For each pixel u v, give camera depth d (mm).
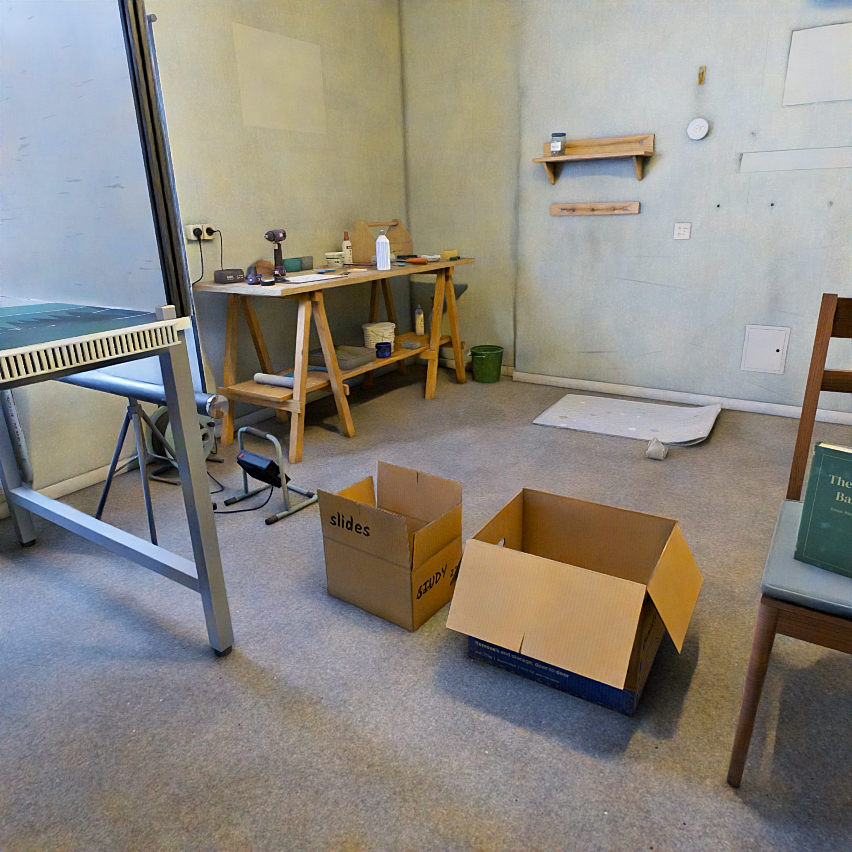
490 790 1194
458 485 1732
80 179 1414
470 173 3862
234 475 2683
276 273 2970
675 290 3307
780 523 1233
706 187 3085
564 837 1100
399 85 3915
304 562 1998
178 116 2702
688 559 1470
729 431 3005
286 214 3307
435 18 3694
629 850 1073
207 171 2867
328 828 1130
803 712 1349
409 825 1131
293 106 3229
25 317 1386
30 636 1680
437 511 1796
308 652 1588
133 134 1257
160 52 2588
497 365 3935
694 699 1396
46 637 1674
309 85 3297
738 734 1147
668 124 3095
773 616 1047
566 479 2539
